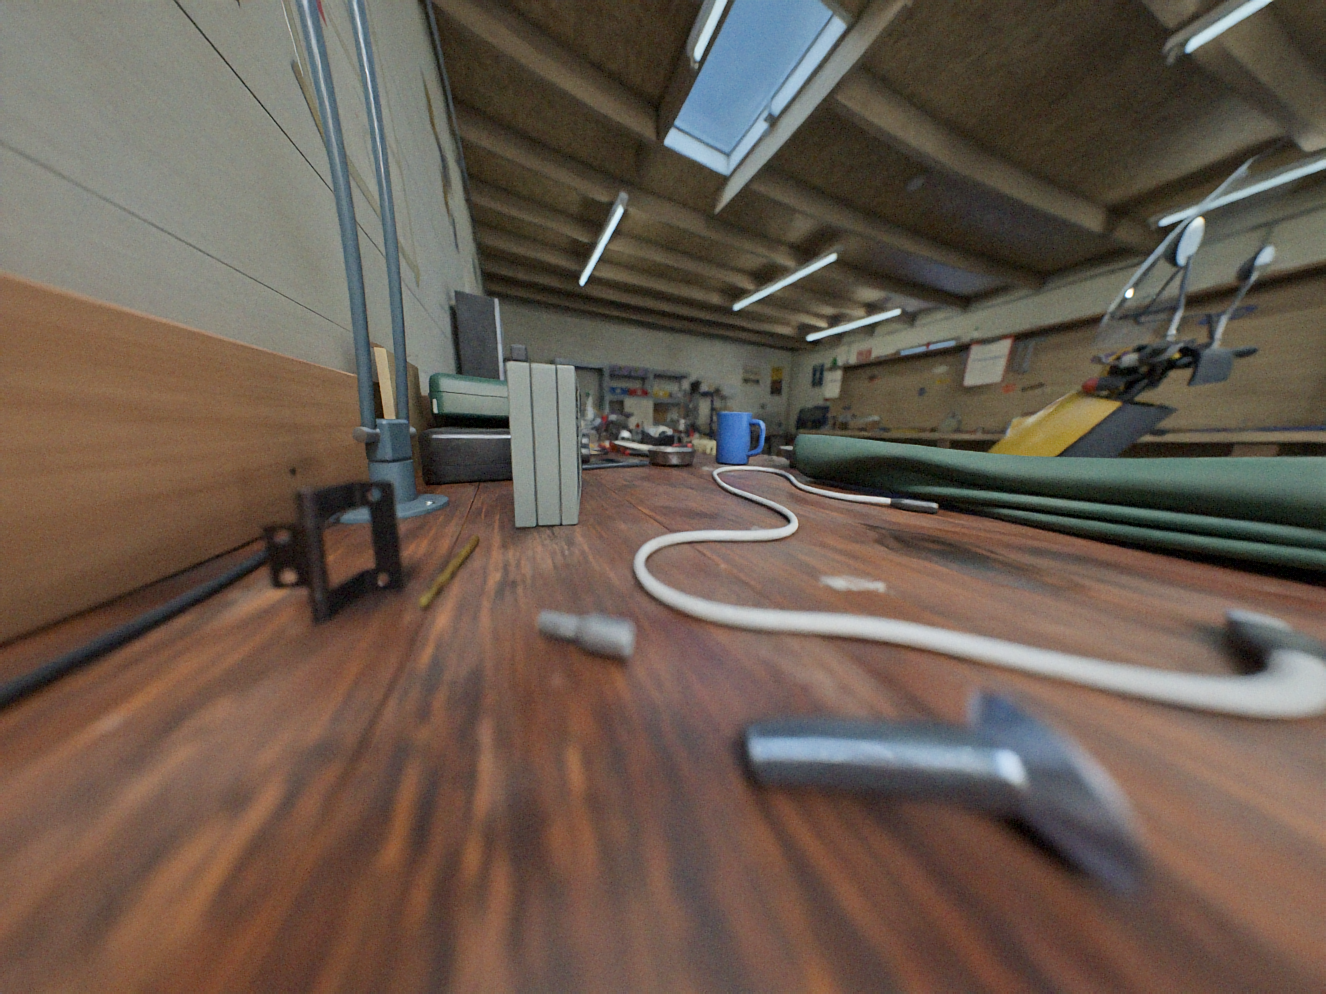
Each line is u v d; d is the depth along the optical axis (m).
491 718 0.097
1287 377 2.295
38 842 0.086
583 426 1.170
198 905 0.071
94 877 0.078
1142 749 0.105
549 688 0.107
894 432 3.267
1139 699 0.123
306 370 0.297
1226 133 2.754
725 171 2.398
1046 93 2.144
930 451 0.352
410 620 0.143
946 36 1.769
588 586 0.170
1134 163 2.836
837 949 0.061
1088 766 0.071
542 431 0.250
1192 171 3.061
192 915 0.070
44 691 0.125
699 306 4.998
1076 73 2.078
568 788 0.079
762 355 7.307
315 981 0.060
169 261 0.232
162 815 0.085
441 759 0.087
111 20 0.237
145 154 0.234
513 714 0.098
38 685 0.124
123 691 0.120
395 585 0.166
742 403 7.236
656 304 4.659
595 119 2.032
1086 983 0.064
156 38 0.260
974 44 1.826
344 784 0.085
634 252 3.197
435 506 0.304
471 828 0.073
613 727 0.094
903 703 0.107
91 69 0.221
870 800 0.081
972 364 3.031
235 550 0.221
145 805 0.088
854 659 0.124
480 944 0.060
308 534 0.137
